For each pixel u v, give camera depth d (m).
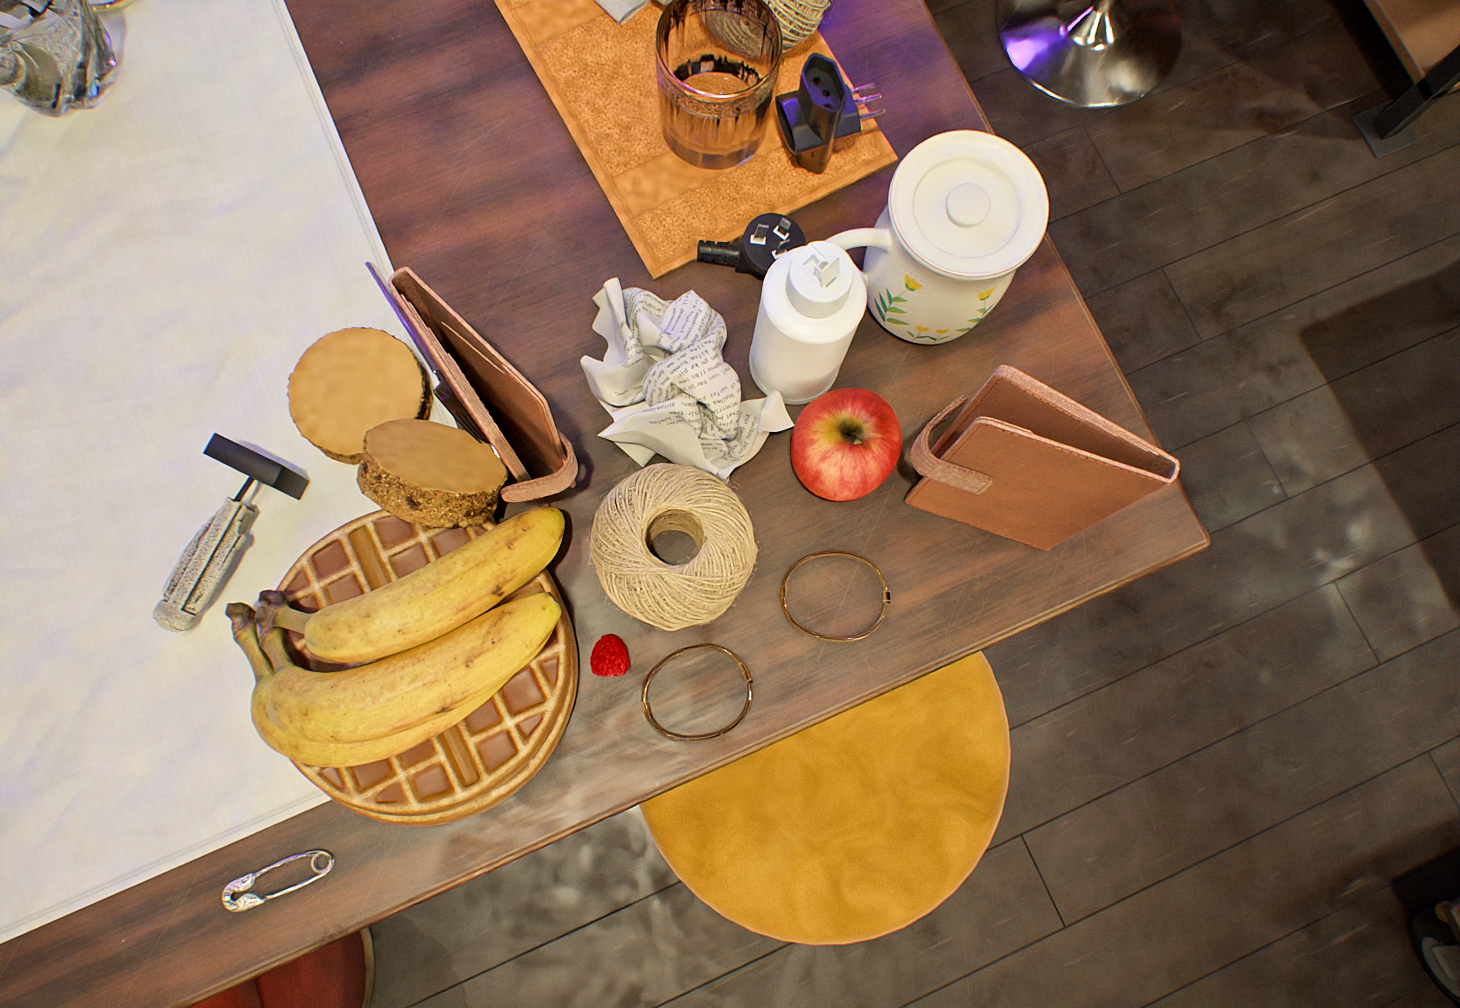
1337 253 1.582
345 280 0.731
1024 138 1.604
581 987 1.347
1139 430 0.728
